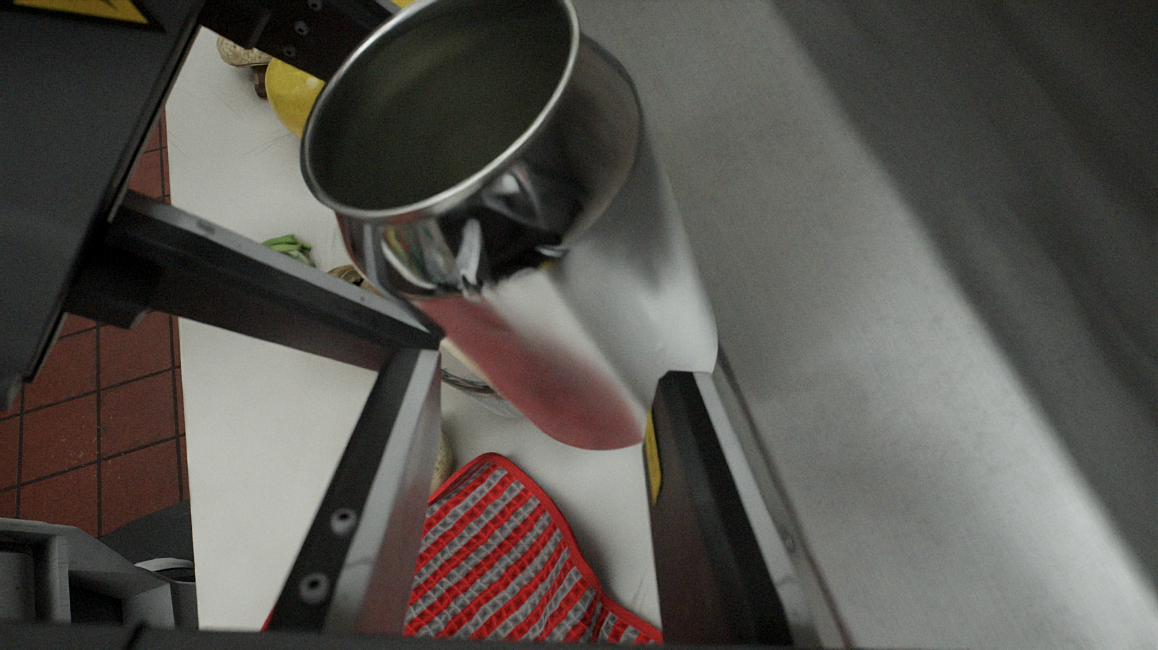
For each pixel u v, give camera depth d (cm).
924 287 28.0
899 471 27.2
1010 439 25.2
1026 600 24.0
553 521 33.8
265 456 37.0
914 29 33.7
